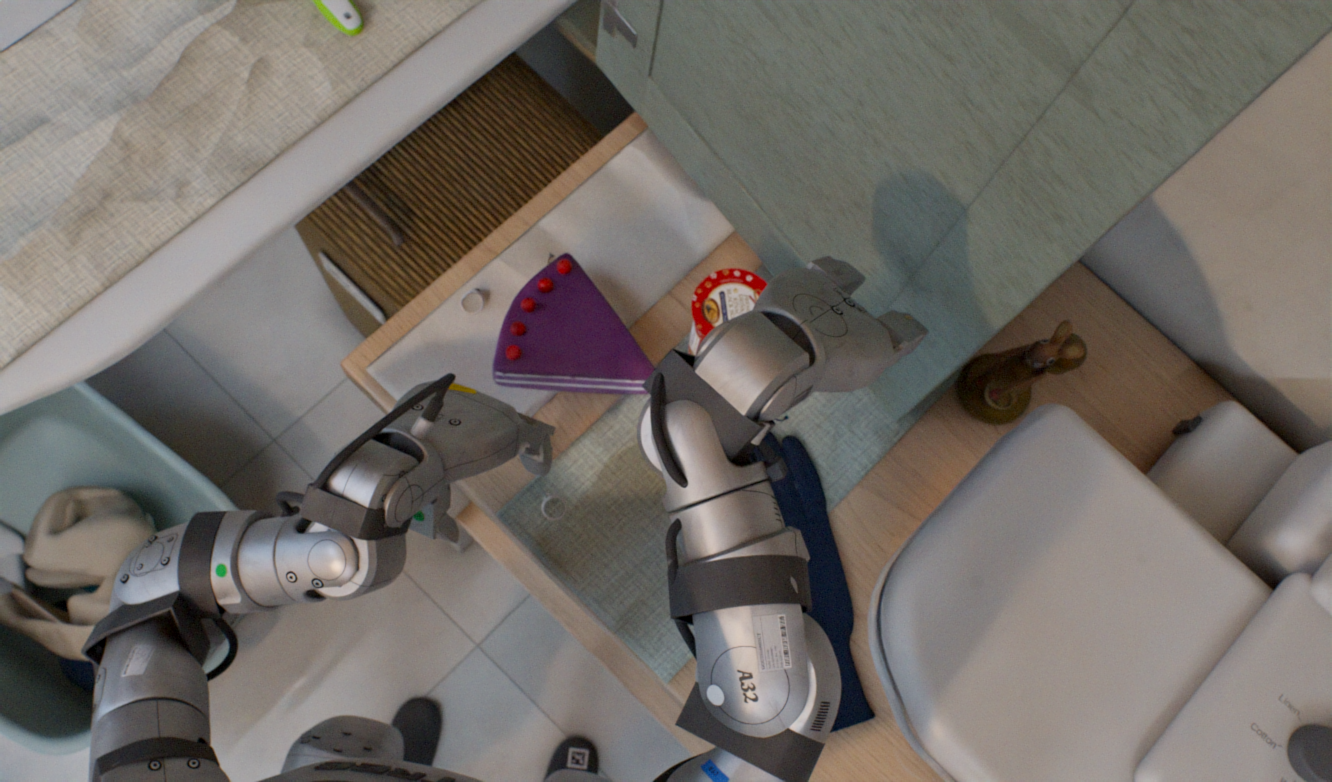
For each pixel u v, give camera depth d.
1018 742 0.827
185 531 0.785
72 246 0.969
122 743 0.688
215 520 0.794
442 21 1.066
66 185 0.984
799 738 0.630
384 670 1.768
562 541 0.997
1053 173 0.670
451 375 0.775
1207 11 0.520
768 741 0.631
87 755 1.690
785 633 0.622
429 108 1.048
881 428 1.057
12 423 1.771
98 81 1.013
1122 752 0.833
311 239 1.517
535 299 1.001
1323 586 0.849
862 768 0.974
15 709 1.503
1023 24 0.623
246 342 1.885
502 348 0.986
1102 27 0.579
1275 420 1.095
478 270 1.059
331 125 1.029
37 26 1.024
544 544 0.994
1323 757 0.806
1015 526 0.872
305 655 1.761
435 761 1.740
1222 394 1.108
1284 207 0.910
